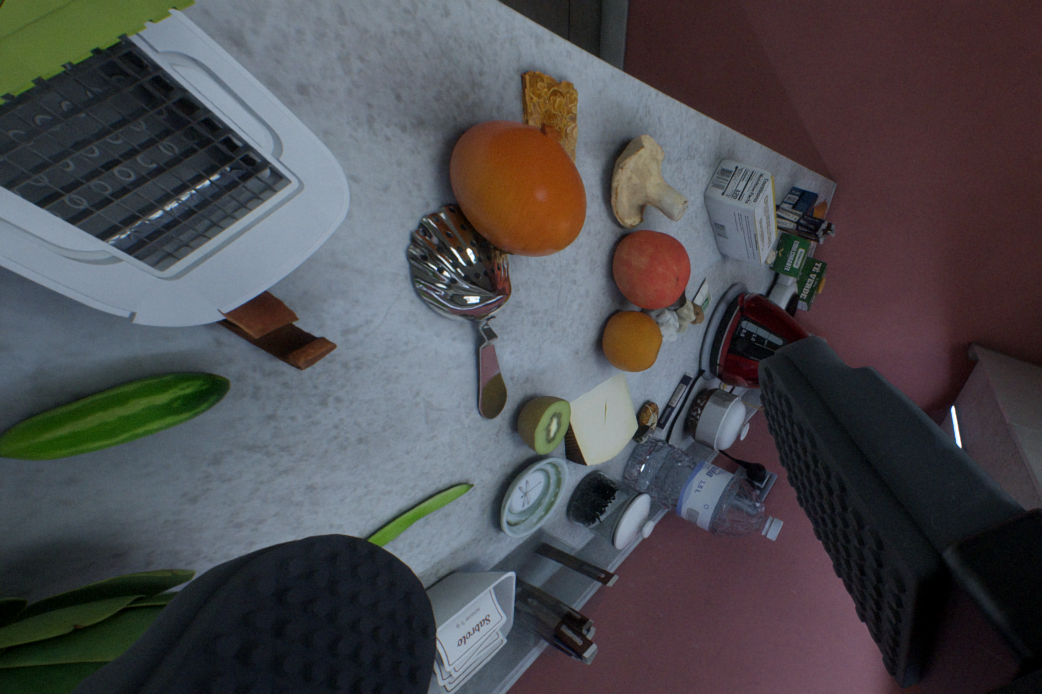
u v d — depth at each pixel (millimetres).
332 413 270
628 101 389
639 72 1391
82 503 202
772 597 711
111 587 181
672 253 437
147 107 129
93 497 204
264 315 190
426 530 376
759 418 1226
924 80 1130
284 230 158
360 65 221
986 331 1288
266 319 192
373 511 322
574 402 502
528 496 480
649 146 407
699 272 673
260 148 148
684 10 1280
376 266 259
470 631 390
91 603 165
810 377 63
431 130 257
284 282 226
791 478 91
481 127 251
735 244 663
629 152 381
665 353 680
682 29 1300
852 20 1142
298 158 154
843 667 636
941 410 1425
